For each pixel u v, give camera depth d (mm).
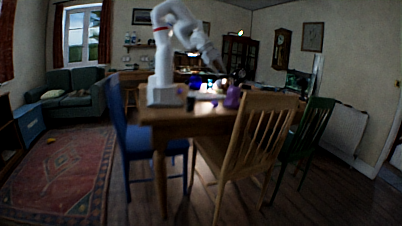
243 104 590
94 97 1993
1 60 839
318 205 991
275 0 2302
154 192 1142
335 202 979
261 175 1422
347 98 1563
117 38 2514
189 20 658
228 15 3066
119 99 1048
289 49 2438
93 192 1000
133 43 2573
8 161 838
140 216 908
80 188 997
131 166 1401
